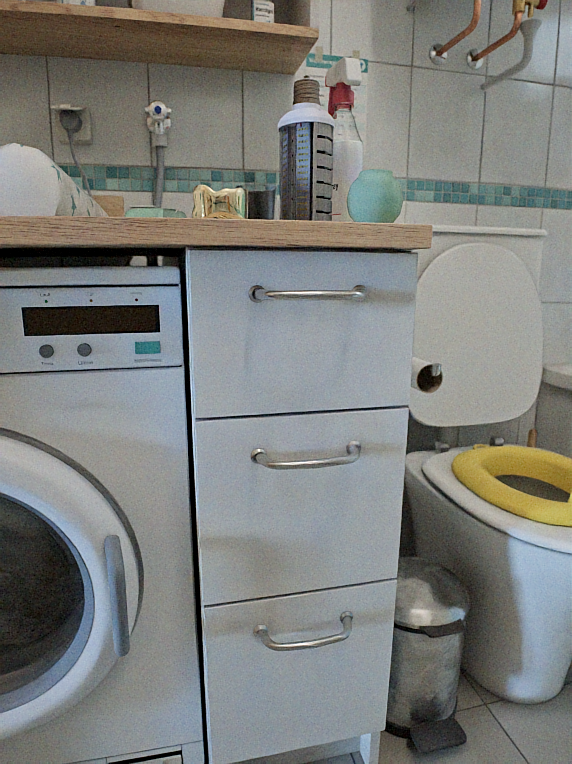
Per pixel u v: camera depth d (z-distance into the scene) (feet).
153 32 2.818
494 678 3.149
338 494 2.158
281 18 3.351
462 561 3.116
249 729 2.348
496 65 3.808
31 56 3.105
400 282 2.000
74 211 1.924
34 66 3.123
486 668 3.182
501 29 3.751
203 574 2.098
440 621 2.694
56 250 2.159
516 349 3.769
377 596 2.335
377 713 2.513
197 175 3.505
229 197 1.787
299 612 2.254
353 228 1.819
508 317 3.714
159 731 2.398
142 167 3.415
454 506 3.014
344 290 1.821
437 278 3.536
